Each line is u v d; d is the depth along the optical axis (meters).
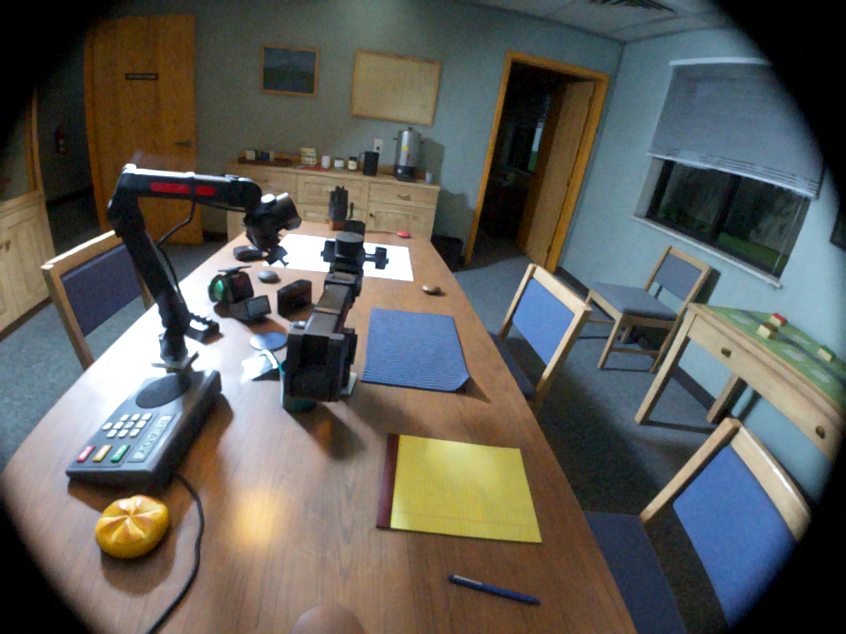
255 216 0.861
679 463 1.875
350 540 0.587
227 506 0.604
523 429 0.875
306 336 0.600
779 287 1.886
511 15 3.145
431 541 0.604
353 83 3.308
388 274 1.630
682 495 0.904
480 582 0.544
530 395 1.470
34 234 2.119
